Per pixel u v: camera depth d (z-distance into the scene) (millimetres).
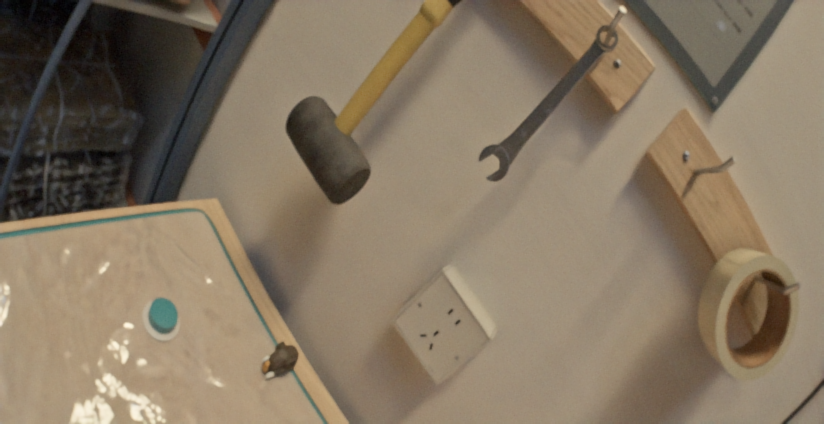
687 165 291
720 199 277
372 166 457
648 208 327
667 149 299
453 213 419
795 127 239
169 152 603
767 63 248
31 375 215
